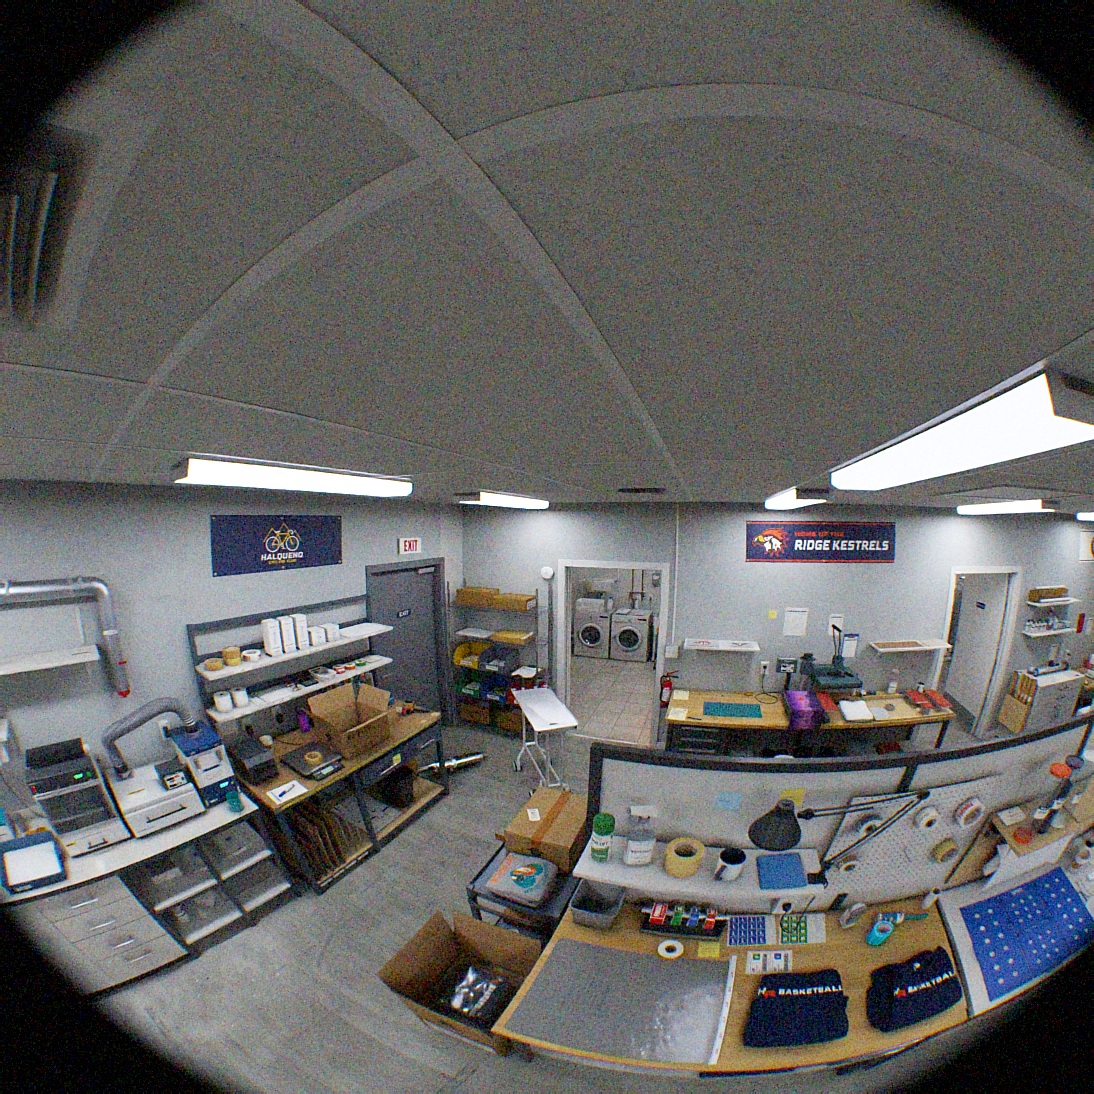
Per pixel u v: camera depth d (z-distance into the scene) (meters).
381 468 1.459
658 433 0.895
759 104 0.090
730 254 0.240
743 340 0.393
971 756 0.643
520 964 0.915
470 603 4.003
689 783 0.993
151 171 0.063
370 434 0.872
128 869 0.461
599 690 5.296
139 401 0.400
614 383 0.577
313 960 0.840
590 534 3.880
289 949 0.851
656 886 0.800
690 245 0.237
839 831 0.778
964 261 0.143
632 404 0.677
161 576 1.464
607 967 0.706
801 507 3.168
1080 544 1.757
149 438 0.620
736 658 3.391
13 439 0.279
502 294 0.324
